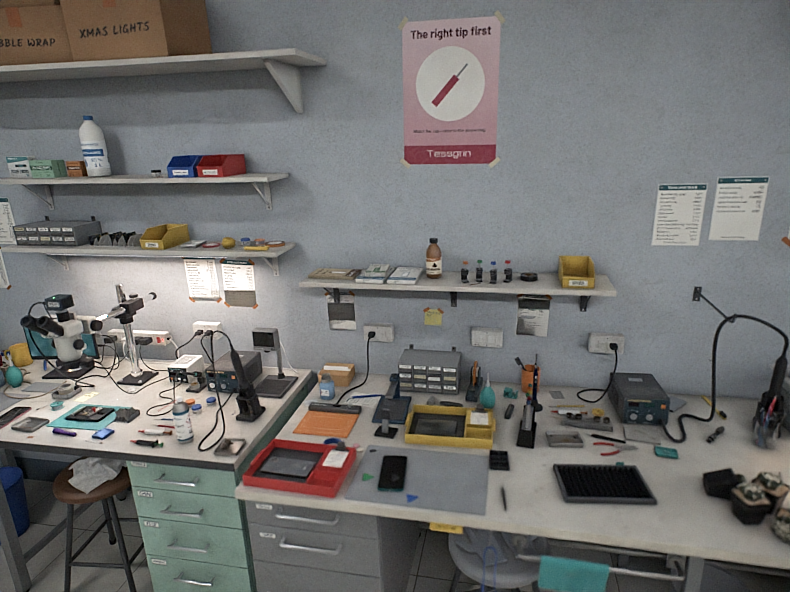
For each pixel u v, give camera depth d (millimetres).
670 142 1763
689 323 1929
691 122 1733
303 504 1508
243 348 2366
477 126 1872
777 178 1732
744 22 1625
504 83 1812
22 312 2564
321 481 1567
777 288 1833
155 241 2073
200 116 2075
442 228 2011
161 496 1821
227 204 2166
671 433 1758
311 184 2065
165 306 2383
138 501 1851
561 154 1843
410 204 2008
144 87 2086
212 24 1957
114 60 1764
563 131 1820
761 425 1673
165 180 1966
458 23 1785
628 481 1510
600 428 1793
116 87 2111
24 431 1906
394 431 1801
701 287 1879
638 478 1537
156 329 2433
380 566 1561
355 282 1936
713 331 1921
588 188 1859
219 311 2332
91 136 2063
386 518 1612
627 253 1899
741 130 1712
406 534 1962
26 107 2221
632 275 1919
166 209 2232
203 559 1872
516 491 1501
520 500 1465
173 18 1739
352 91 1925
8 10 1817
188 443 1793
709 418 1755
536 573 1591
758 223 1780
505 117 1844
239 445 1766
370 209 2047
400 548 1853
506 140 1867
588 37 1720
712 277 1865
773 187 1742
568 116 1802
